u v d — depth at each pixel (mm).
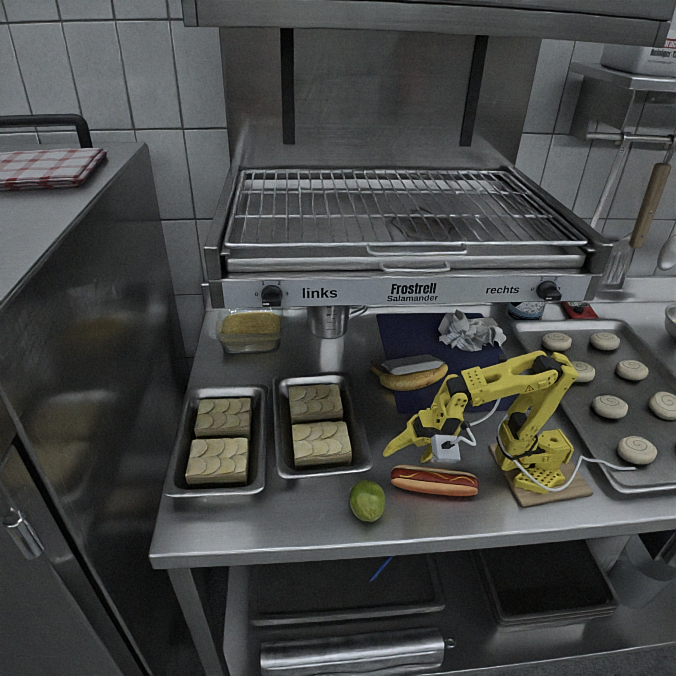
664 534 908
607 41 578
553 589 1315
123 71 956
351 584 1342
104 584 674
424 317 1267
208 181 1101
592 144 1125
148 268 946
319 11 538
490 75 920
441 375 1046
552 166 1148
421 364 1017
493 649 1228
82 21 898
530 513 797
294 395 956
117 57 939
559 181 1172
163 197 1113
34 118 847
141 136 1031
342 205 935
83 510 620
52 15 885
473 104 945
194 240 1181
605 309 1333
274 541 745
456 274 726
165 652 954
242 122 933
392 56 887
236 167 961
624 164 1161
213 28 927
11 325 472
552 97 1055
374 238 815
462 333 1165
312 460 839
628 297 1358
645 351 1157
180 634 1080
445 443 675
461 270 737
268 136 952
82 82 958
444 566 1416
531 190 925
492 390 706
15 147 911
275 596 1309
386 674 1177
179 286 1250
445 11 548
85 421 639
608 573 1401
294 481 839
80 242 638
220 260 687
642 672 1378
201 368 1078
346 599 1308
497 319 1275
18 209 652
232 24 538
